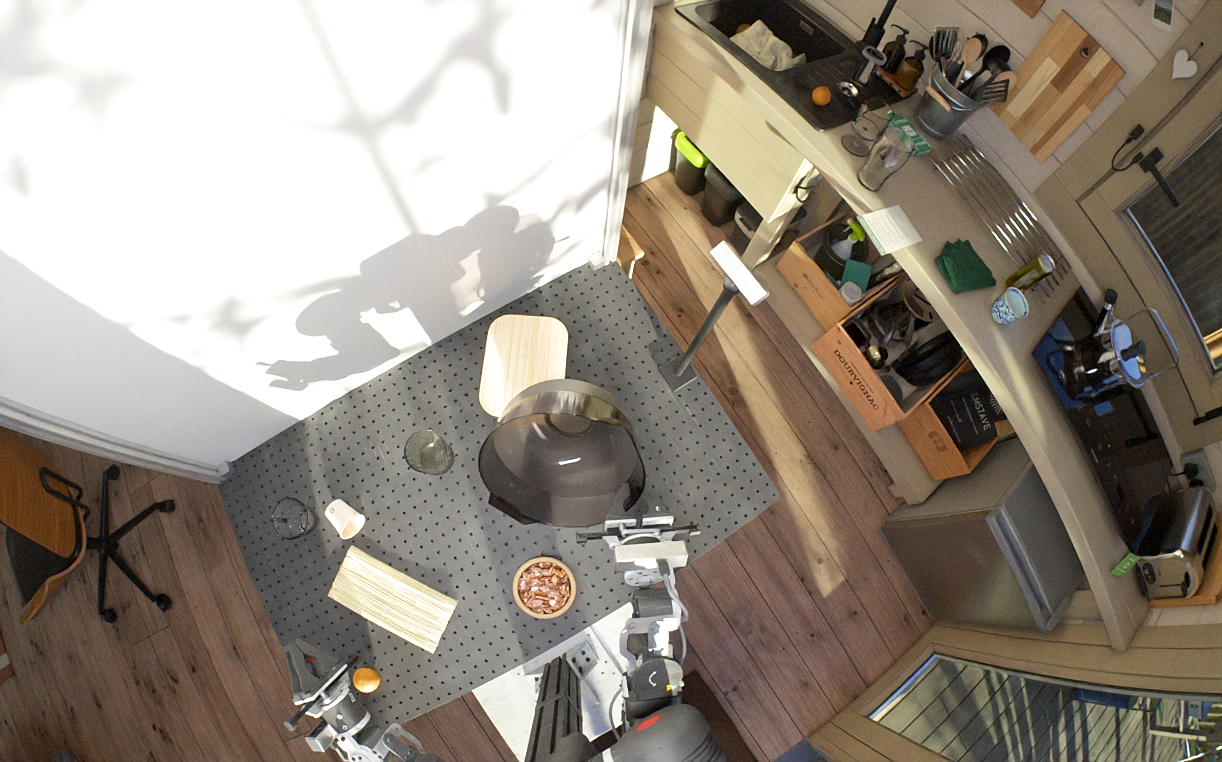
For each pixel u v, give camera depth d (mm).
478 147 626
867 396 1465
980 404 1375
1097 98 645
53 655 1271
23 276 324
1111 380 710
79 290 396
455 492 930
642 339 1041
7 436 883
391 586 857
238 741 1274
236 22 307
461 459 952
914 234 957
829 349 1542
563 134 693
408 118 520
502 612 854
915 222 970
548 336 962
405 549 890
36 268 332
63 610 1362
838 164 1019
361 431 968
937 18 944
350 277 703
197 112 353
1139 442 718
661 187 2081
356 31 388
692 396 1000
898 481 1523
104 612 1333
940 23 946
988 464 1290
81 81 244
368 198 593
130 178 353
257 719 1316
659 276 1926
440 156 602
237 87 361
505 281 980
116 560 1354
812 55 1317
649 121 1738
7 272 303
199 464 845
